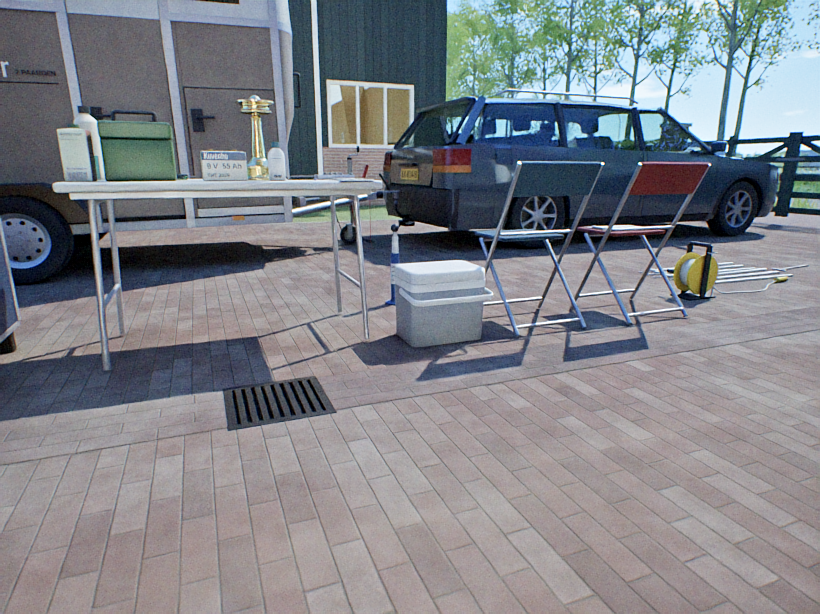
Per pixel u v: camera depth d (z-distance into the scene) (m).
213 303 3.097
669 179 2.601
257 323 2.700
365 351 2.291
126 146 1.927
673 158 5.610
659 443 1.528
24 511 1.218
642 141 5.473
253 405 1.763
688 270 3.211
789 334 2.541
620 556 1.082
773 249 5.254
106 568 1.045
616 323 2.717
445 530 1.158
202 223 4.051
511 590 0.994
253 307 3.011
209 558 1.073
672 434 1.580
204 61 3.794
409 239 5.926
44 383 1.942
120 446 1.504
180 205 3.960
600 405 1.773
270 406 1.762
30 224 3.523
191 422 1.644
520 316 2.841
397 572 1.037
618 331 2.583
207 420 1.657
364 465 1.411
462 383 1.948
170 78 3.736
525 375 2.025
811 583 1.012
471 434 1.577
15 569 1.042
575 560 1.070
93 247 1.937
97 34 3.522
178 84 3.768
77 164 1.887
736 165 5.961
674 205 5.759
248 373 2.042
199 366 2.112
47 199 3.644
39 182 3.604
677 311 2.950
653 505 1.246
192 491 1.295
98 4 3.485
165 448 1.494
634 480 1.346
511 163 4.888
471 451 1.482
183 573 1.033
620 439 1.550
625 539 1.131
